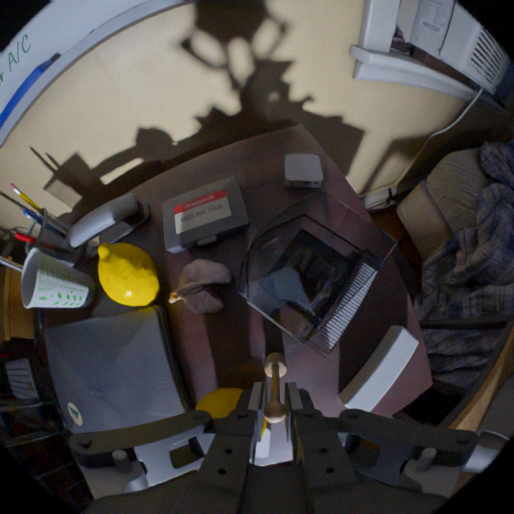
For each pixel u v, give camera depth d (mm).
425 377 135
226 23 134
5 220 181
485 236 286
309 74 246
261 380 168
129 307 208
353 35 161
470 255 386
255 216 228
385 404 136
